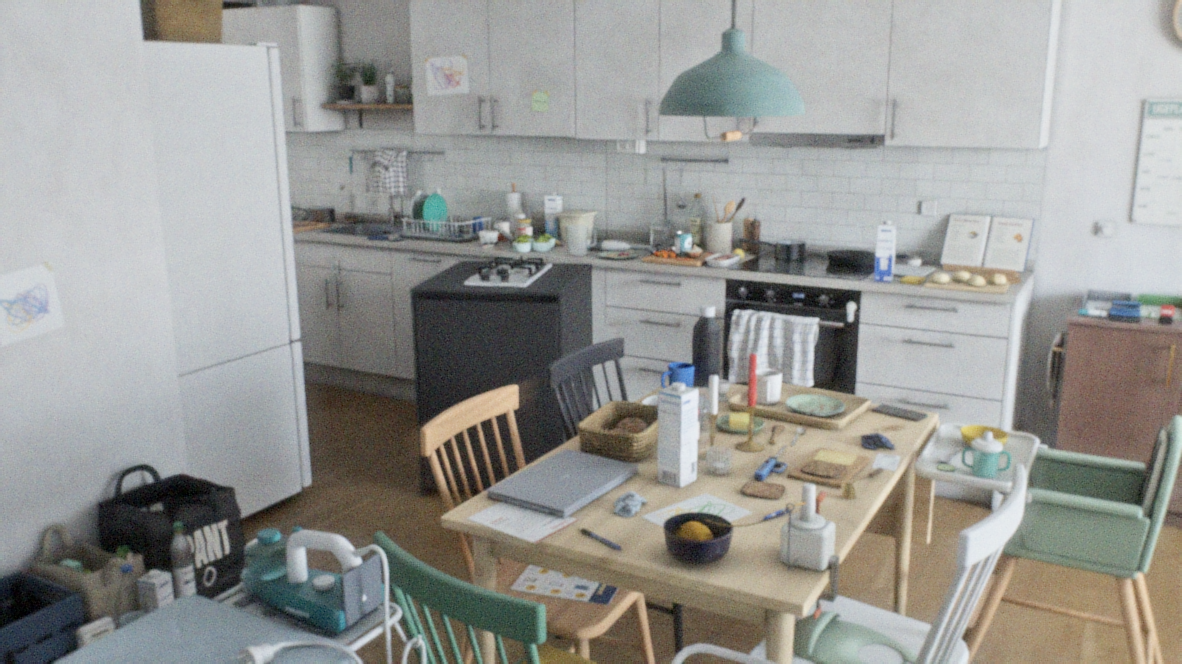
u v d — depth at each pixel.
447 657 3.065
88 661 1.461
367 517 4.072
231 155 3.741
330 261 5.573
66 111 3.103
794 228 4.829
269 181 3.916
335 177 6.183
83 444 3.280
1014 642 3.121
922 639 2.297
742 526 2.225
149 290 3.436
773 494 2.380
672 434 2.422
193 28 3.667
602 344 3.245
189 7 3.640
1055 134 4.198
